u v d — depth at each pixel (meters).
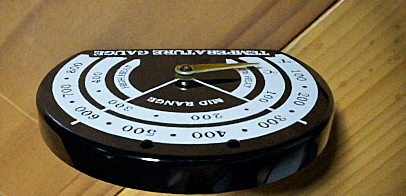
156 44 0.172
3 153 0.197
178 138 0.117
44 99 0.137
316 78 0.148
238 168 0.112
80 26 0.168
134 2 0.164
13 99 0.184
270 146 0.114
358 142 0.191
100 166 0.118
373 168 0.198
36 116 0.187
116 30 0.169
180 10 0.165
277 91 0.140
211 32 0.169
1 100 0.184
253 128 0.121
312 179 0.201
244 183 0.115
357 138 0.190
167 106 0.132
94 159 0.118
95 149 0.116
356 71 0.175
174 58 0.163
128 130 0.121
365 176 0.200
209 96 0.137
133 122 0.125
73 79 0.149
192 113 0.128
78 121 0.126
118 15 0.166
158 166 0.111
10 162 0.199
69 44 0.172
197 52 0.167
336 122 0.187
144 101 0.135
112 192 0.206
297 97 0.136
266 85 0.143
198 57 0.163
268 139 0.116
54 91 0.142
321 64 0.174
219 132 0.120
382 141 0.191
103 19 0.167
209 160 0.110
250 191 0.205
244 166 0.112
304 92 0.139
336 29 0.167
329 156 0.195
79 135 0.120
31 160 0.198
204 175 0.112
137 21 0.167
